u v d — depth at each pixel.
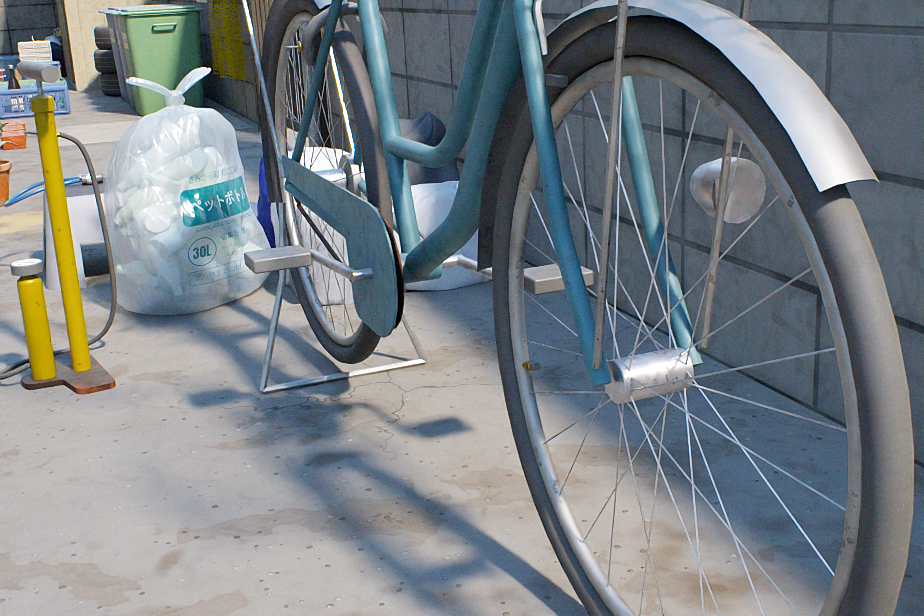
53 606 1.369
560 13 2.475
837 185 0.801
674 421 1.825
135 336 2.412
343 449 1.782
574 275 1.075
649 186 1.122
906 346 1.614
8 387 2.138
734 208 1.050
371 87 1.756
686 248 2.130
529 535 1.482
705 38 0.872
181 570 1.438
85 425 1.933
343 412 1.933
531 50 1.091
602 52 1.042
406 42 3.476
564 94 1.129
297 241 2.283
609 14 1.086
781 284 1.869
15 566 1.469
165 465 1.755
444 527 1.515
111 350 2.327
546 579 1.374
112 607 1.360
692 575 1.366
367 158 1.728
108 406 2.015
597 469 1.666
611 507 1.547
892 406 0.774
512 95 1.223
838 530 1.455
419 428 1.849
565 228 1.084
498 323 1.354
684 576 1.365
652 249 1.117
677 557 1.409
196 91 6.549
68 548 1.510
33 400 2.064
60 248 2.104
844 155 0.789
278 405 1.980
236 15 6.019
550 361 2.132
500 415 1.886
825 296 0.815
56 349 2.351
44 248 3.028
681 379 0.986
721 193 1.023
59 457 1.806
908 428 0.780
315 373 2.131
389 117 1.642
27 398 2.075
